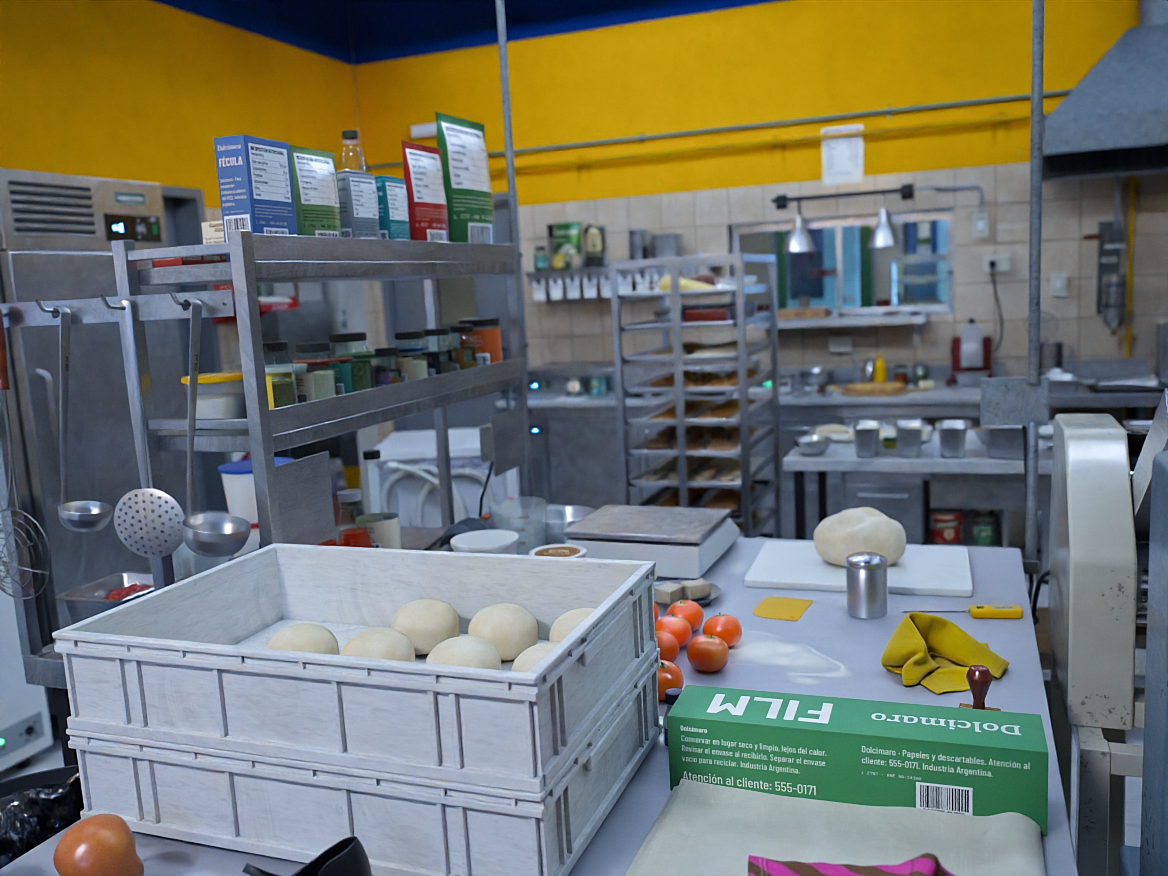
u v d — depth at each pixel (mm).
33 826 1535
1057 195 5067
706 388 3427
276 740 1067
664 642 1564
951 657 1506
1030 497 2072
